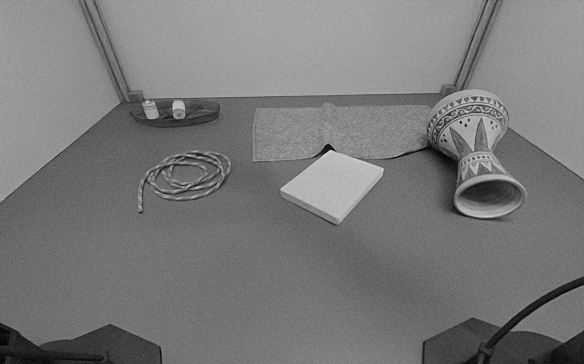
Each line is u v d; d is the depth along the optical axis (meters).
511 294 0.414
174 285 0.435
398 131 0.821
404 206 0.569
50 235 0.522
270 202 0.586
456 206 0.530
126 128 0.874
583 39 0.625
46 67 0.723
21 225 0.544
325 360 0.348
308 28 0.927
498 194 0.531
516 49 0.805
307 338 0.369
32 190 0.631
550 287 0.422
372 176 0.615
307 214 0.555
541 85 0.729
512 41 0.818
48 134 0.725
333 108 0.939
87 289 0.432
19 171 0.644
